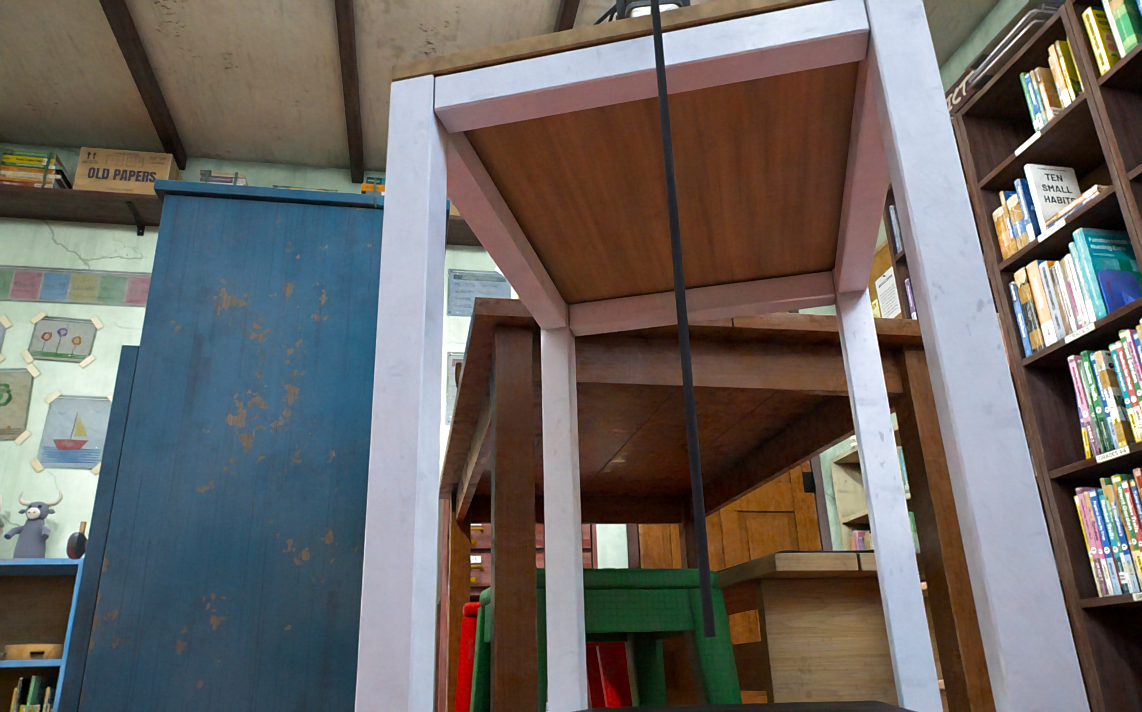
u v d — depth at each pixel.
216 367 0.988
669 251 0.885
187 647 0.877
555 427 0.943
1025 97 2.590
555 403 0.954
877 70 0.538
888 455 0.848
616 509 2.136
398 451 0.516
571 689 0.842
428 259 0.564
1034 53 2.406
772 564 1.154
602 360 1.136
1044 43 2.368
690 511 2.147
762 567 1.184
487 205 0.728
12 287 3.312
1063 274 2.244
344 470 0.972
